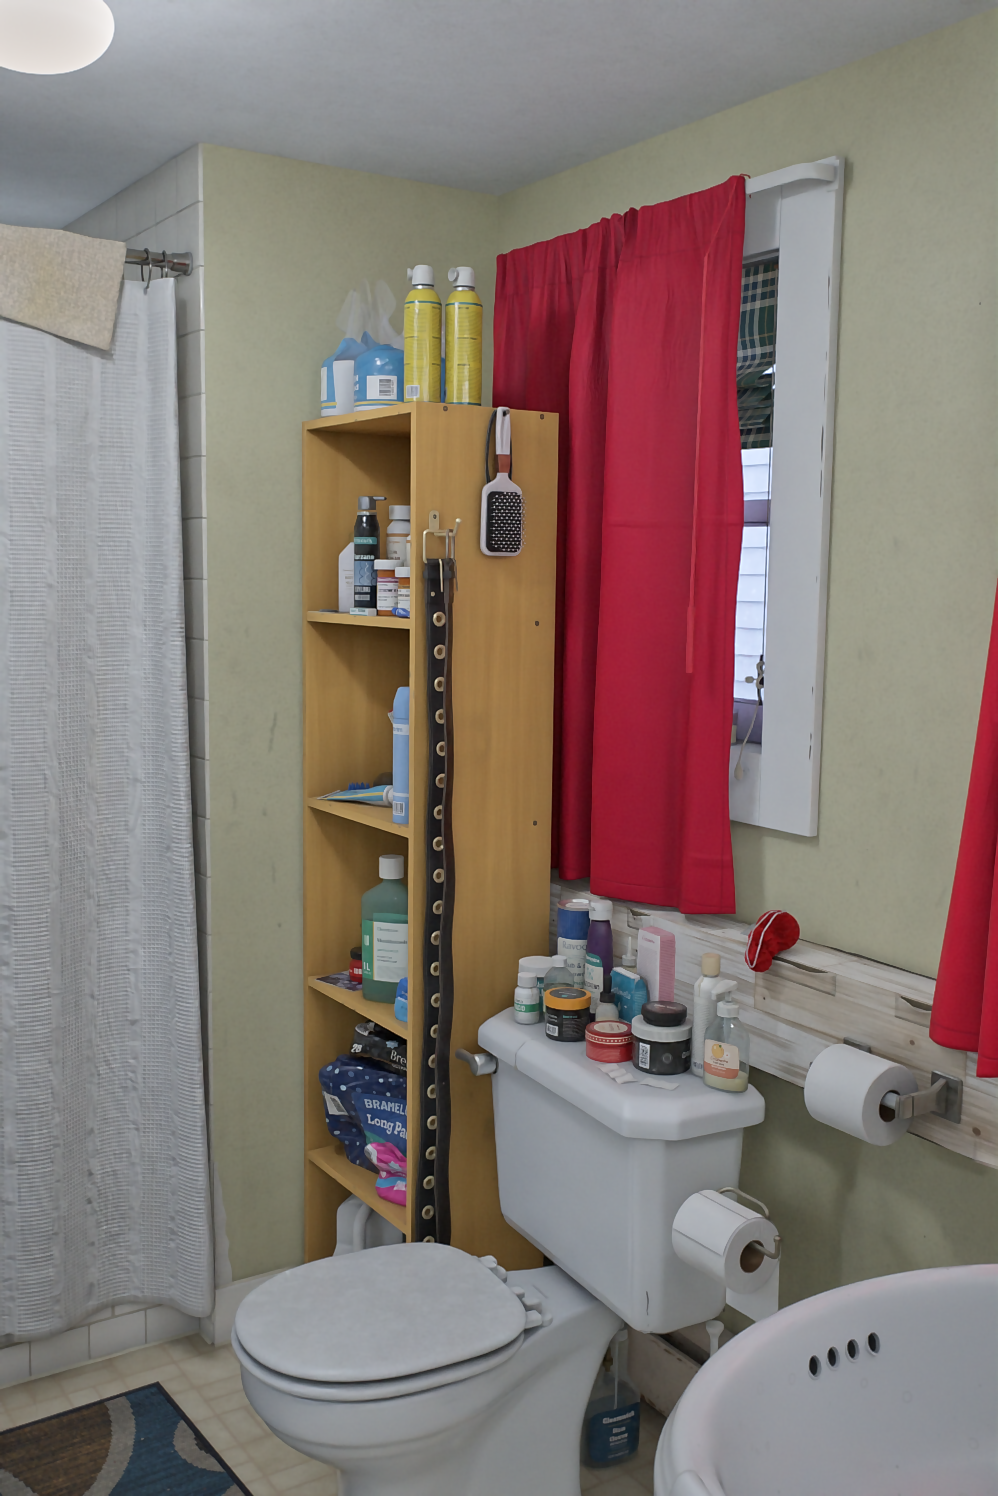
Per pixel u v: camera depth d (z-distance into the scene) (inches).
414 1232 97.40
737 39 78.47
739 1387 45.84
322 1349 77.67
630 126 94.01
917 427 79.27
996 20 73.63
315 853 107.88
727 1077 80.40
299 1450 78.01
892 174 79.73
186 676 102.20
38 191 112.38
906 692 80.95
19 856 98.54
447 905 93.35
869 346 81.78
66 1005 101.48
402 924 101.09
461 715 94.92
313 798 106.35
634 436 92.94
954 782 78.52
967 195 75.70
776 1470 46.69
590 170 102.06
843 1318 50.02
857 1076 74.35
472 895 96.95
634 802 94.95
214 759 104.22
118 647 102.47
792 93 85.60
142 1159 106.04
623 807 95.33
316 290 104.52
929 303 78.13
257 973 107.95
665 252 91.27
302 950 109.78
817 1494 47.41
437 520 92.21
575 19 75.95
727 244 85.73
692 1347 99.66
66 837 100.63
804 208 84.25
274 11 75.42
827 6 73.76
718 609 88.33
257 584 104.54
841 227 82.85
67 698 99.89
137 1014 105.09
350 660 107.70
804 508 85.59
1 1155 100.26
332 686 107.13
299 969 109.82
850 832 85.04
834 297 83.15
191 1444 96.09
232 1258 109.43
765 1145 92.63
